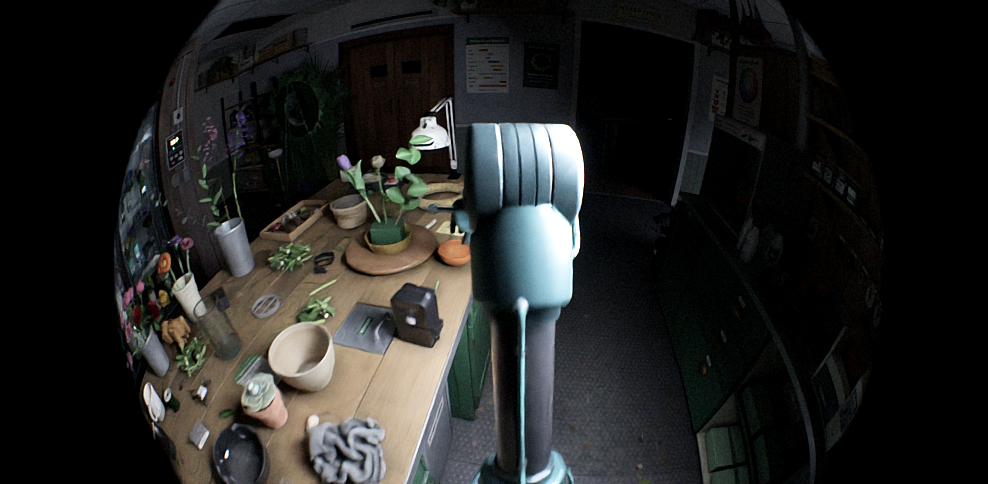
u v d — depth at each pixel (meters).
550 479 0.336
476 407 1.462
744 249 1.155
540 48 3.082
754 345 0.957
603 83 6.701
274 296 0.901
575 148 0.267
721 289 1.294
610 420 1.505
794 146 1.075
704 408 1.242
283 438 0.514
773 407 0.916
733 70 1.731
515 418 0.315
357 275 1.011
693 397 1.384
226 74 2.924
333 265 1.056
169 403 0.420
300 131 2.625
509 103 3.517
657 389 1.646
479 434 1.455
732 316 1.164
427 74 3.483
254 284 0.946
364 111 3.838
